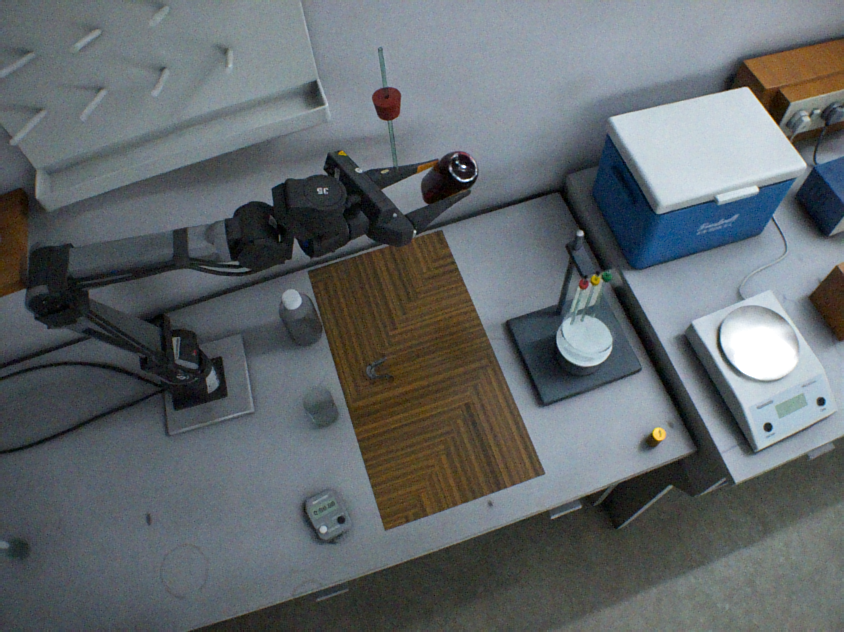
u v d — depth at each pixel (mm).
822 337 1106
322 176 817
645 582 1644
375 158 1104
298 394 1158
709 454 1059
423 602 1651
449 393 1145
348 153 1073
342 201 803
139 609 992
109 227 1024
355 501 1065
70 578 1017
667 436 1090
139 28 743
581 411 1119
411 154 1126
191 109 875
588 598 1635
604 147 1146
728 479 1017
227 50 801
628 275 1183
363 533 1040
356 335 1207
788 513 1702
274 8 787
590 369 1129
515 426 1112
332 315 1229
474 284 1247
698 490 1140
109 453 1120
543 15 951
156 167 866
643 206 1064
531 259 1267
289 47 845
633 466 1069
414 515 1049
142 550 1038
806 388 1016
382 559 1019
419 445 1104
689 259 1194
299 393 1159
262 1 773
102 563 1029
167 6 732
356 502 1064
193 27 770
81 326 878
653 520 1719
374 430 1120
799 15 1116
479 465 1083
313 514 1040
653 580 1645
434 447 1101
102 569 1024
